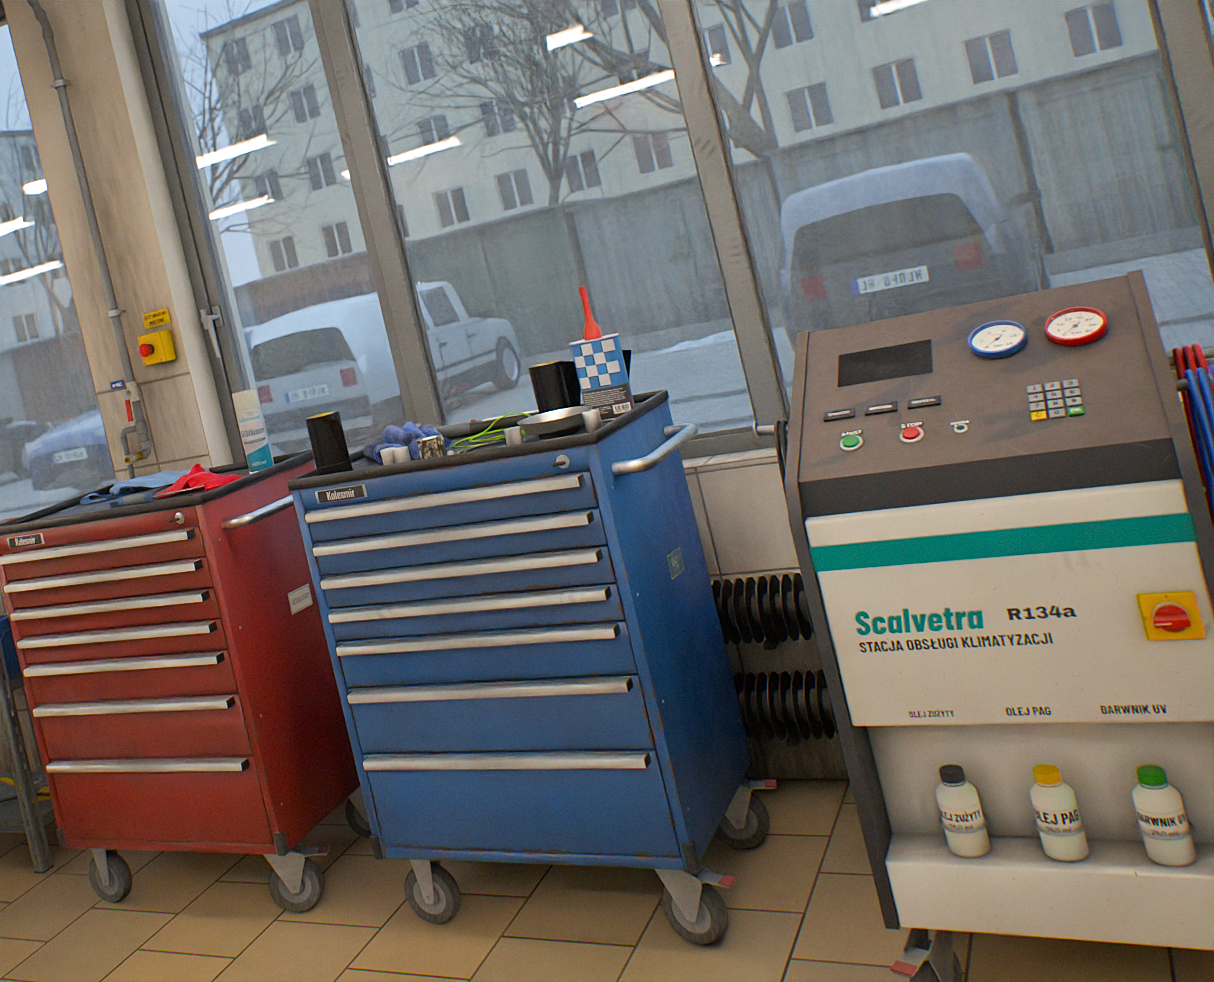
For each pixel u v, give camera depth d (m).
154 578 2.756
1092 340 1.885
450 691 2.373
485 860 2.411
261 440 2.991
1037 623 1.760
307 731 2.819
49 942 2.894
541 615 2.283
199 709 2.701
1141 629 1.697
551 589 2.271
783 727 2.728
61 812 3.007
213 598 2.677
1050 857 1.822
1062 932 1.796
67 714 2.912
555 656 2.279
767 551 2.785
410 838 2.494
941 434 1.875
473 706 2.381
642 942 2.305
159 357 3.536
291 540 2.910
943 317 2.092
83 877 3.221
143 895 3.024
